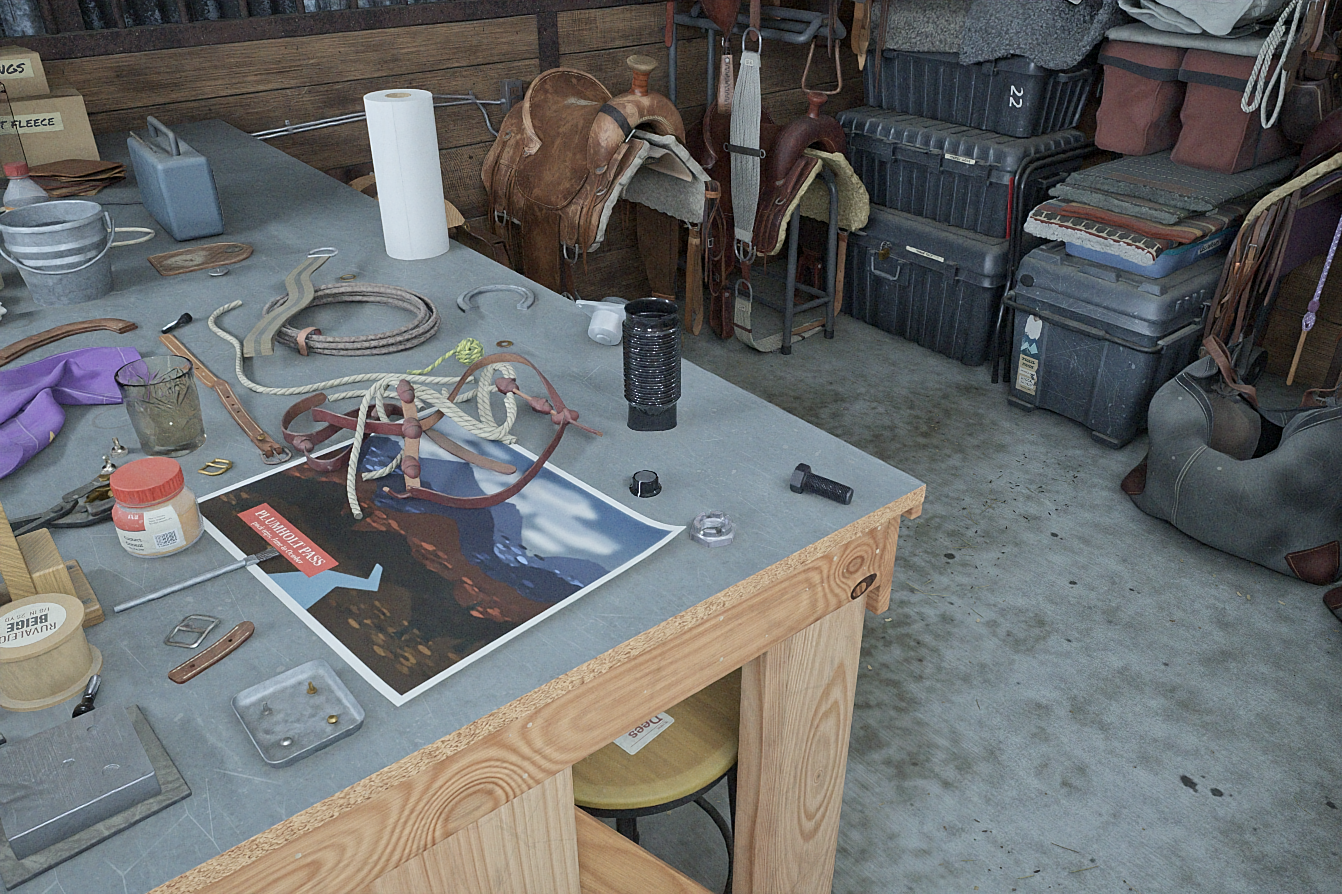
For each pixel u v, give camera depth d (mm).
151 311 1654
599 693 987
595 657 939
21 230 1591
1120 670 2303
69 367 1404
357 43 3076
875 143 3712
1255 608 2494
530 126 3188
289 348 1530
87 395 1354
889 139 3652
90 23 2694
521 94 3438
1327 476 2458
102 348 1479
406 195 1808
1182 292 2919
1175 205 2857
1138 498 2863
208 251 1894
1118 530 2784
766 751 1270
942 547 2714
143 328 1594
